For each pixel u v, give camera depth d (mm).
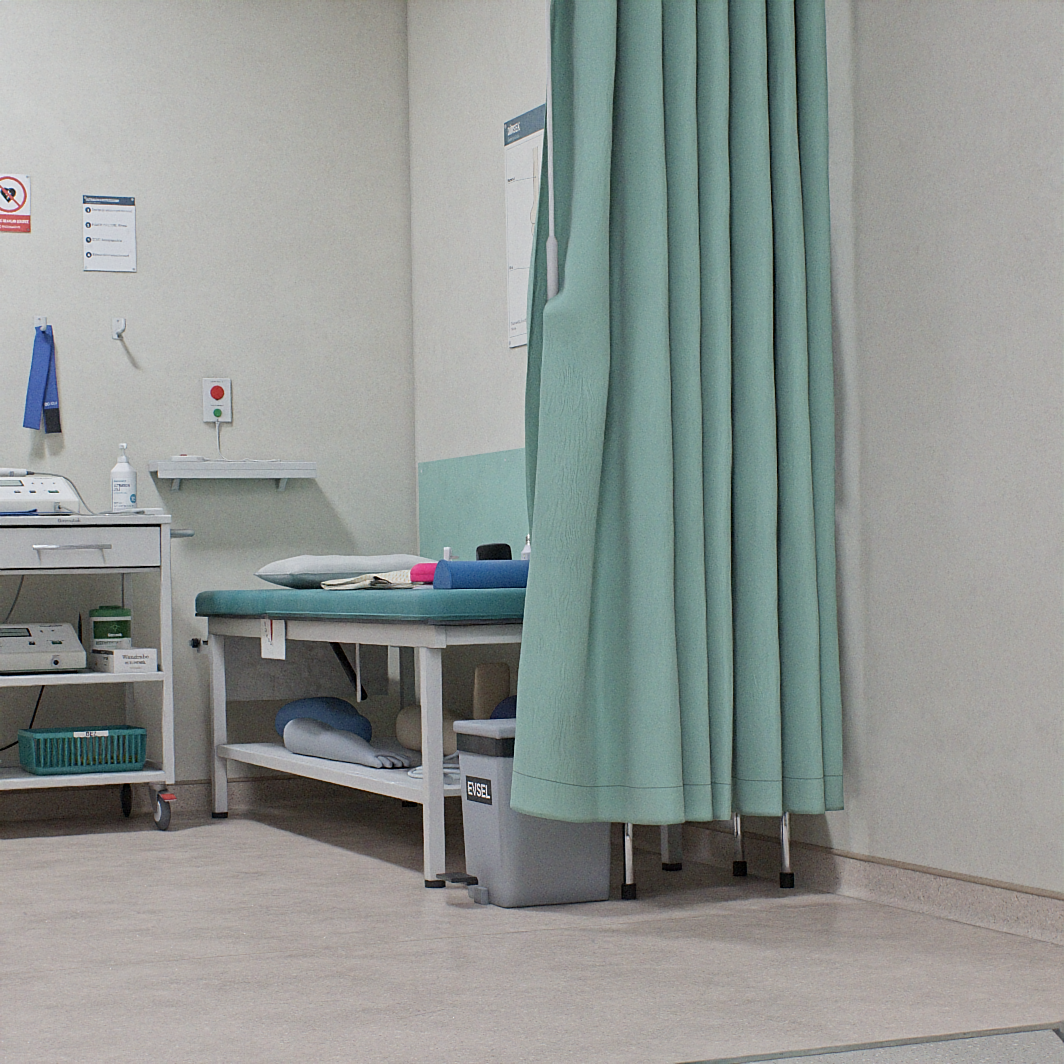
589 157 4466
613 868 5257
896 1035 3326
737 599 4636
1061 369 4098
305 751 6033
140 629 6731
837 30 4779
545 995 3694
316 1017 3547
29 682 6095
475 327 6606
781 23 4628
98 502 6693
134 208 6748
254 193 6889
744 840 5178
